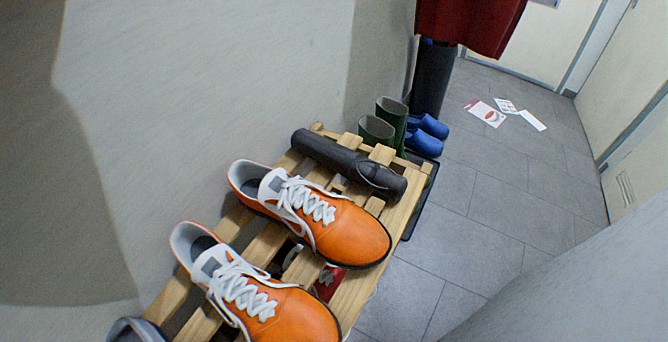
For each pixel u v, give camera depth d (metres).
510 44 1.566
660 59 0.553
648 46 0.630
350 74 0.621
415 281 0.736
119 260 0.224
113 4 0.132
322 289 0.436
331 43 0.482
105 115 0.170
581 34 1.133
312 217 0.301
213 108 0.299
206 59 0.255
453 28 0.647
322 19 0.418
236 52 0.291
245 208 0.391
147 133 0.222
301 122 0.512
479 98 1.463
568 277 0.325
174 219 0.299
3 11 0.062
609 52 0.993
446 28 0.644
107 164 0.187
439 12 0.605
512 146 1.141
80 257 0.172
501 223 0.847
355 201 0.393
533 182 0.970
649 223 0.200
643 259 0.160
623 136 0.804
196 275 0.227
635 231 0.224
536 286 0.433
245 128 0.371
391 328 0.638
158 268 0.290
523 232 0.807
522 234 0.802
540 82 1.604
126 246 0.231
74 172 0.154
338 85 0.589
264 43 0.327
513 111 1.361
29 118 0.104
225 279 0.226
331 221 0.307
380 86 0.871
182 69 0.232
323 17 0.418
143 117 0.211
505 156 1.093
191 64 0.240
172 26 0.196
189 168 0.298
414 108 1.239
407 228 0.871
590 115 1.171
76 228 0.165
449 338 0.538
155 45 0.190
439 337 0.601
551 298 0.309
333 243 0.294
